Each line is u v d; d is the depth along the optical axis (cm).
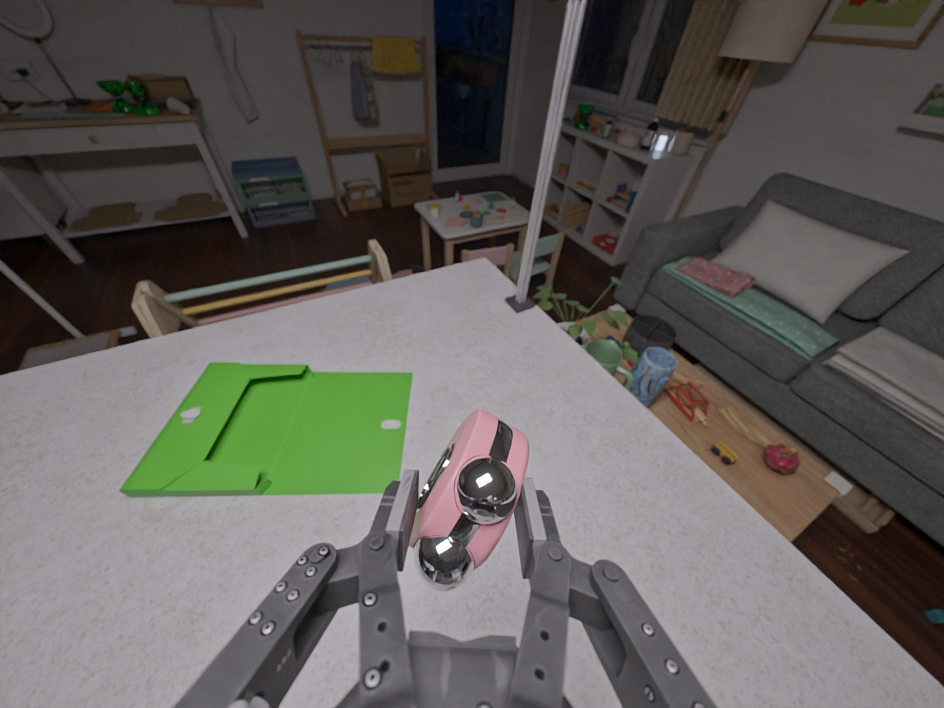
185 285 211.5
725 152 204.3
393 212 305.3
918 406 109.9
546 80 309.0
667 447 59.0
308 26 240.1
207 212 243.8
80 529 44.8
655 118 206.3
